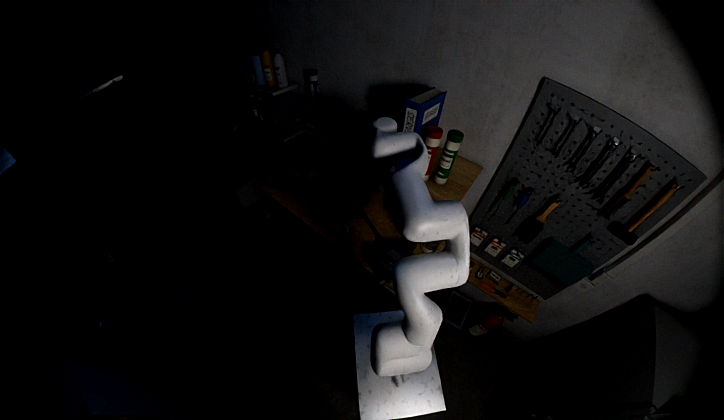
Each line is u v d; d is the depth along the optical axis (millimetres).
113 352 1341
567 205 764
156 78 1745
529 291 1198
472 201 1118
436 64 799
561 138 646
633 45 336
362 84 1094
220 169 2464
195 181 2725
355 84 1121
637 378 461
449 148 733
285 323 1693
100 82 1313
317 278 1950
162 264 1937
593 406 569
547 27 475
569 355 916
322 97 1342
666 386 346
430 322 425
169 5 1395
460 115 880
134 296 1642
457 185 869
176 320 1545
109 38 1160
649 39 293
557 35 471
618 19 324
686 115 315
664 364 396
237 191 2203
